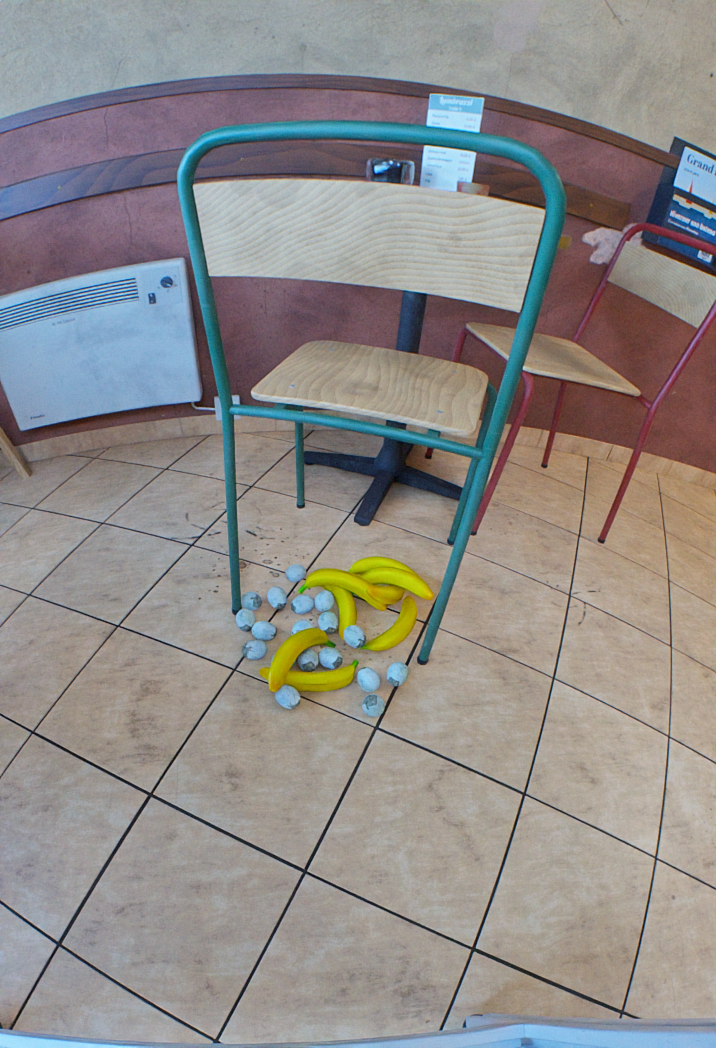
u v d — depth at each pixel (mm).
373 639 941
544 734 881
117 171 581
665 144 401
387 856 786
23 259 747
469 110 360
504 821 808
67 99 399
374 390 626
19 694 932
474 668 945
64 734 888
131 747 874
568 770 848
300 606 972
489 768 851
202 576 1060
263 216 327
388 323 1029
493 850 787
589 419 1241
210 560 1084
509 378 444
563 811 817
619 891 749
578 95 364
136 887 766
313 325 1041
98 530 1154
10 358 950
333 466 1237
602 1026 342
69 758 866
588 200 591
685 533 1214
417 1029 672
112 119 464
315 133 225
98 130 482
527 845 789
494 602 1027
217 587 1043
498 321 985
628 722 894
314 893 762
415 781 841
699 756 861
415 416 585
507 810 817
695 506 1304
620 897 744
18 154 488
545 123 445
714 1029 217
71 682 943
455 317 993
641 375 1046
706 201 463
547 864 774
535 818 809
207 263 400
